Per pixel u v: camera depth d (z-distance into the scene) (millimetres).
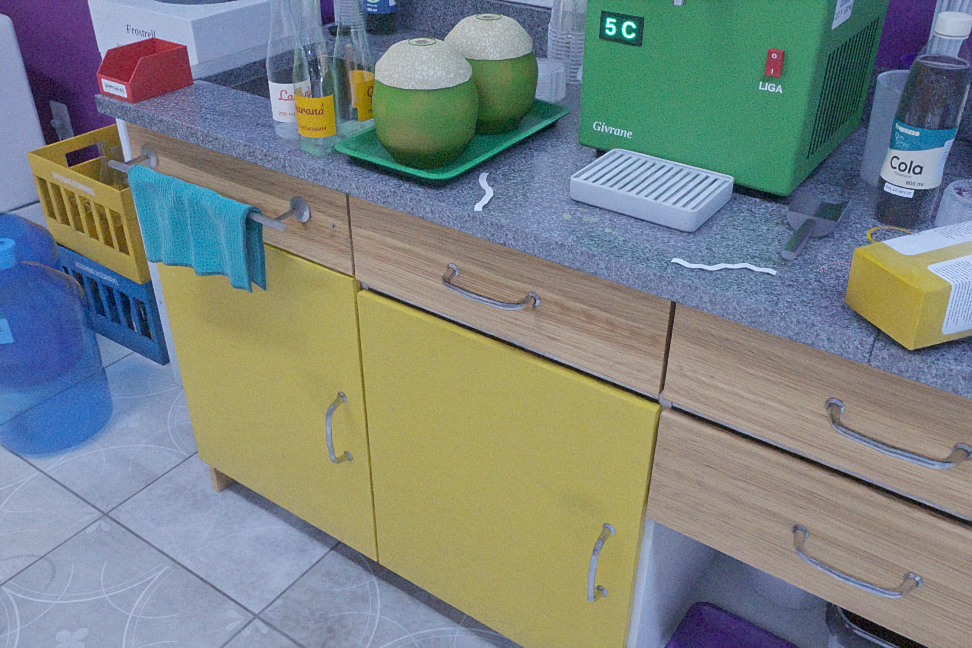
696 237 1048
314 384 1526
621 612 1327
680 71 1109
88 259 2339
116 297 2344
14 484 1993
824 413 977
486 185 1164
